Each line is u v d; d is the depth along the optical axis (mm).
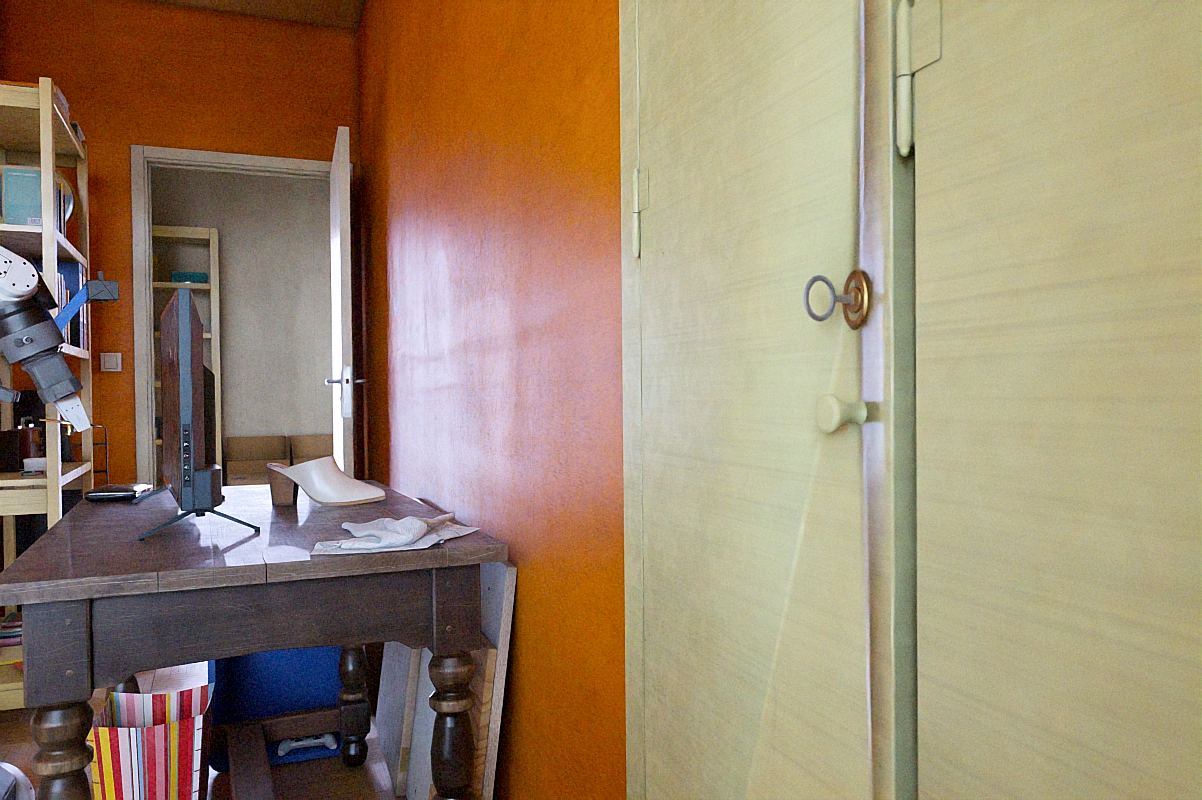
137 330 3990
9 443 3023
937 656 530
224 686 2603
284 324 5753
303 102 4260
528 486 1488
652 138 918
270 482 1947
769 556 710
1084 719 433
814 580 651
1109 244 416
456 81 2024
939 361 524
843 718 619
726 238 770
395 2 3010
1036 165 456
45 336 1436
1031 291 460
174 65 4046
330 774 2362
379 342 3638
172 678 3176
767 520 712
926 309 534
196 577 1246
